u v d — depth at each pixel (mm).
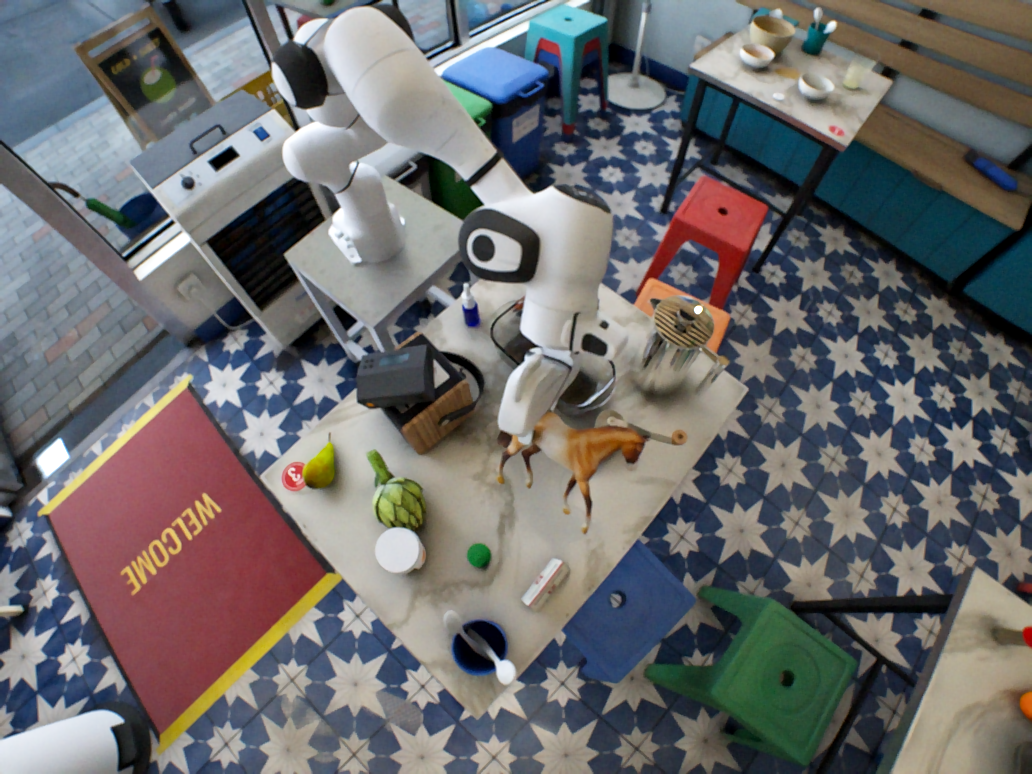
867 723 1197
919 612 868
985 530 1428
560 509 849
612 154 2345
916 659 1264
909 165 1675
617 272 1996
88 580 1467
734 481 1578
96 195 2454
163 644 1373
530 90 1834
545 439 634
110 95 2058
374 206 1075
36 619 1409
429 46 2940
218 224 1264
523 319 588
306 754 1234
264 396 1794
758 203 1567
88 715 1211
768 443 1633
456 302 1059
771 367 1770
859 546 1443
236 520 1570
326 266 1214
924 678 681
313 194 1469
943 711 647
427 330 1029
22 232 2356
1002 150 1665
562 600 777
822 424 1653
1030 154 1589
